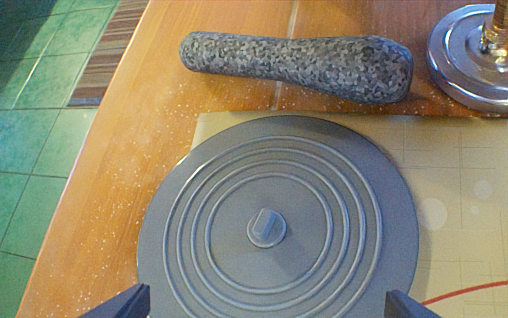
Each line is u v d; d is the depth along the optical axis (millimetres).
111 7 2000
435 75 237
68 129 1632
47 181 1522
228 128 262
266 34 299
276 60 247
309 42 239
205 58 270
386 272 190
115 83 315
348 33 280
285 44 246
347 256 198
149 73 310
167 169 261
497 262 183
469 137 219
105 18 1963
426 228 201
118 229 248
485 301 177
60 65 1869
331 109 252
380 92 221
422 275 190
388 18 278
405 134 230
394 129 233
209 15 327
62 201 270
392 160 224
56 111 1709
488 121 220
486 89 216
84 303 228
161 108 288
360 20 283
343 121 244
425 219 203
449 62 231
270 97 269
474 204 200
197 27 323
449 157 216
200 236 223
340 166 224
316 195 219
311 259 202
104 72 1741
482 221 195
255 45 254
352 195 214
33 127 1700
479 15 244
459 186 207
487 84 217
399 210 205
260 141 246
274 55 247
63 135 1622
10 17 2277
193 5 339
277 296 196
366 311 184
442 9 270
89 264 241
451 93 230
